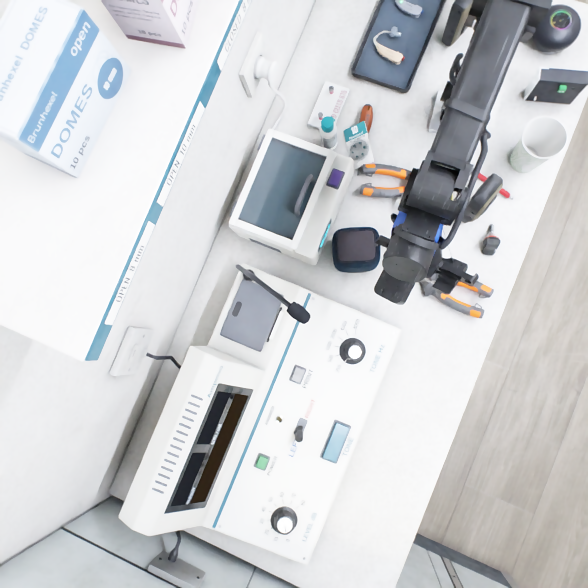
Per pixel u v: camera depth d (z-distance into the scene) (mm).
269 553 1000
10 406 611
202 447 860
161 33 379
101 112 384
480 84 605
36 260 391
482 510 1664
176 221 860
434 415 990
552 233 1722
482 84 604
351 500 992
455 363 995
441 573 1411
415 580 1288
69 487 863
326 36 1088
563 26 979
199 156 847
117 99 395
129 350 841
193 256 999
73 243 389
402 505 981
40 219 394
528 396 1681
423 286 1015
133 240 384
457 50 1053
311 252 956
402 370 1005
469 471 1680
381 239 833
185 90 390
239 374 884
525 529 1644
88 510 988
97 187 391
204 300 1064
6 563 737
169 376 1057
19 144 341
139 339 863
